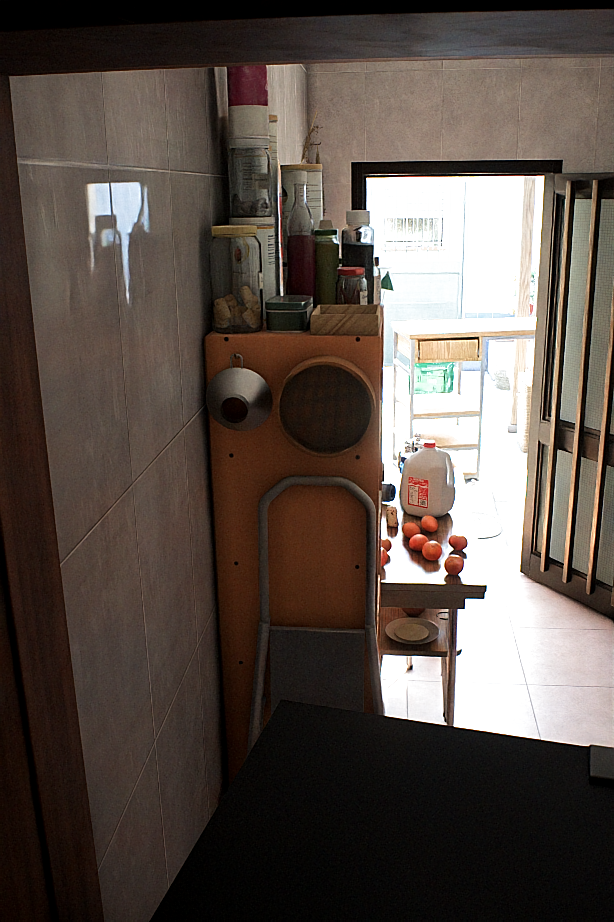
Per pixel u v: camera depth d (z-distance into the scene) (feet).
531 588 13.338
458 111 11.950
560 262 12.089
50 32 1.223
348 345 5.662
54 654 2.844
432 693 10.590
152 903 4.719
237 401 5.857
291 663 6.188
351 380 5.563
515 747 3.363
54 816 2.849
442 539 8.911
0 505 2.394
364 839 2.893
